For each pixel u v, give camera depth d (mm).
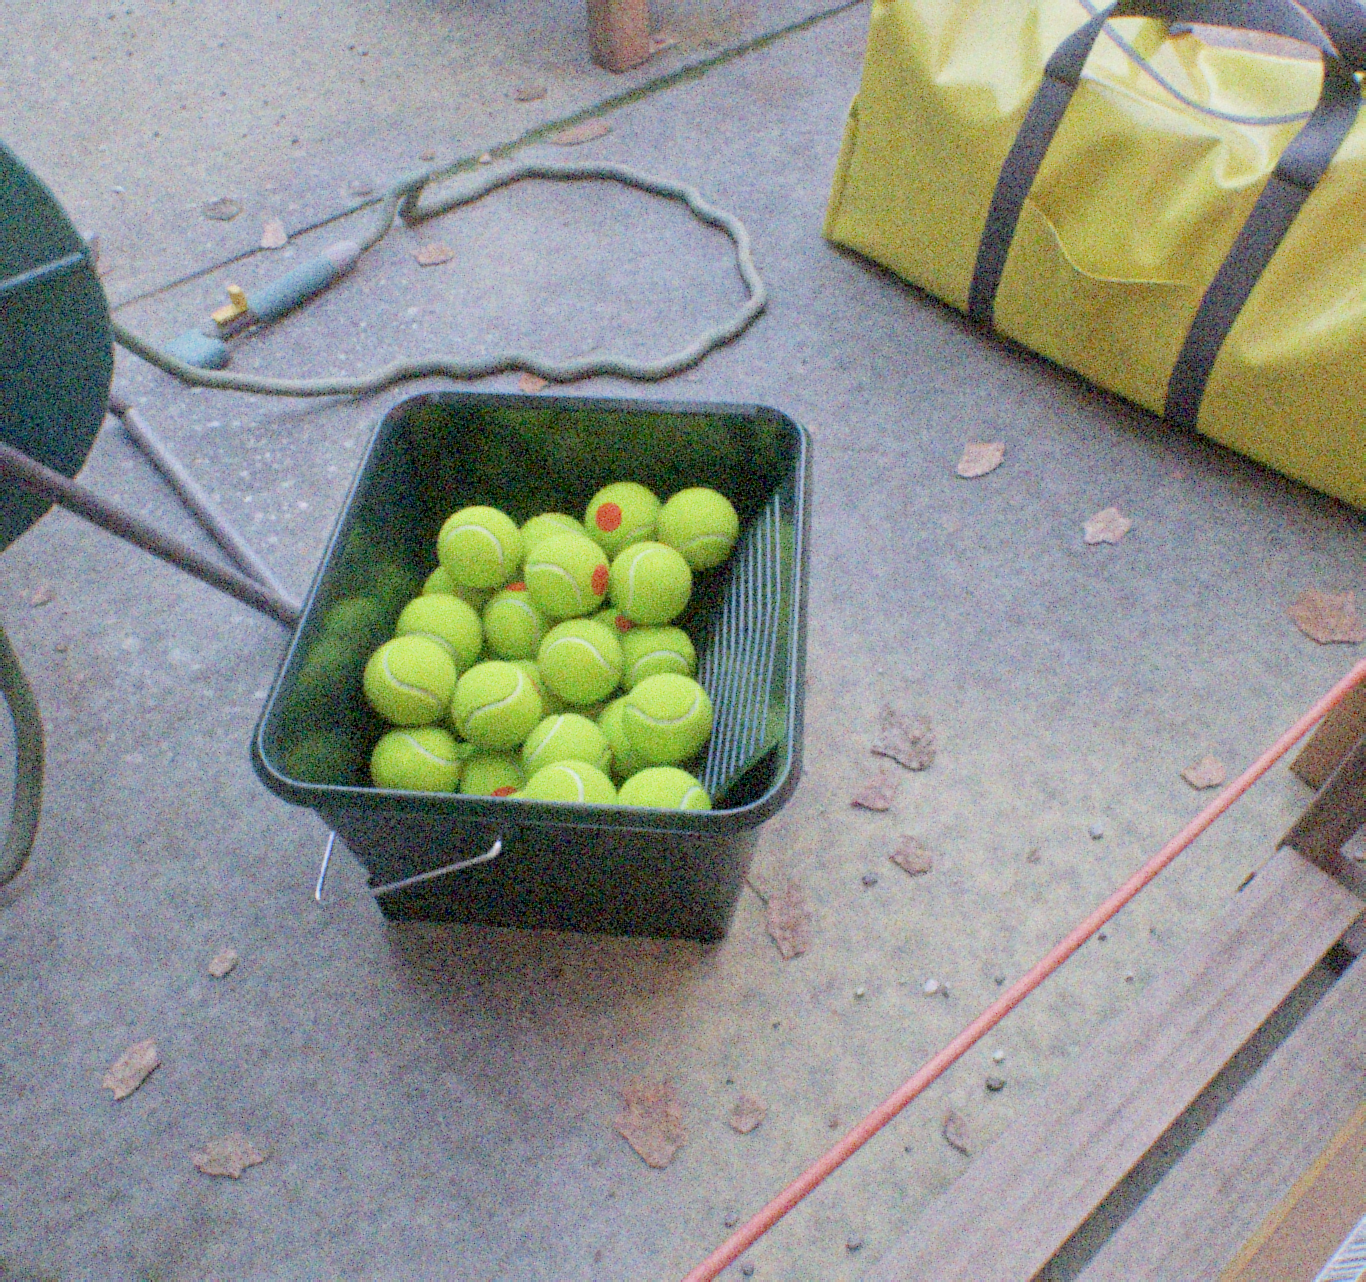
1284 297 1065
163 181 1611
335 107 1733
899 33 1217
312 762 777
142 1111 825
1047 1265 754
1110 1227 767
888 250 1383
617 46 1748
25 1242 773
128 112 1735
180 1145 810
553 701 903
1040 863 934
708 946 895
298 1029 860
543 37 1865
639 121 1691
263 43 1869
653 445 943
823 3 1924
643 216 1534
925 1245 714
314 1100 828
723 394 1305
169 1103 828
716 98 1730
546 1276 755
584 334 1378
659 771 780
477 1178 793
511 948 897
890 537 1162
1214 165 1064
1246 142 1098
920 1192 782
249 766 1006
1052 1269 752
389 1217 779
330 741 802
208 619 1111
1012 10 1194
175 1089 834
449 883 835
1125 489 1199
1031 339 1290
